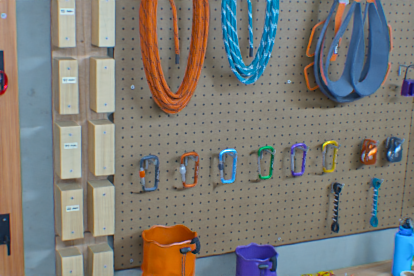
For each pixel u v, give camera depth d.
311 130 1.960
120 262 1.794
